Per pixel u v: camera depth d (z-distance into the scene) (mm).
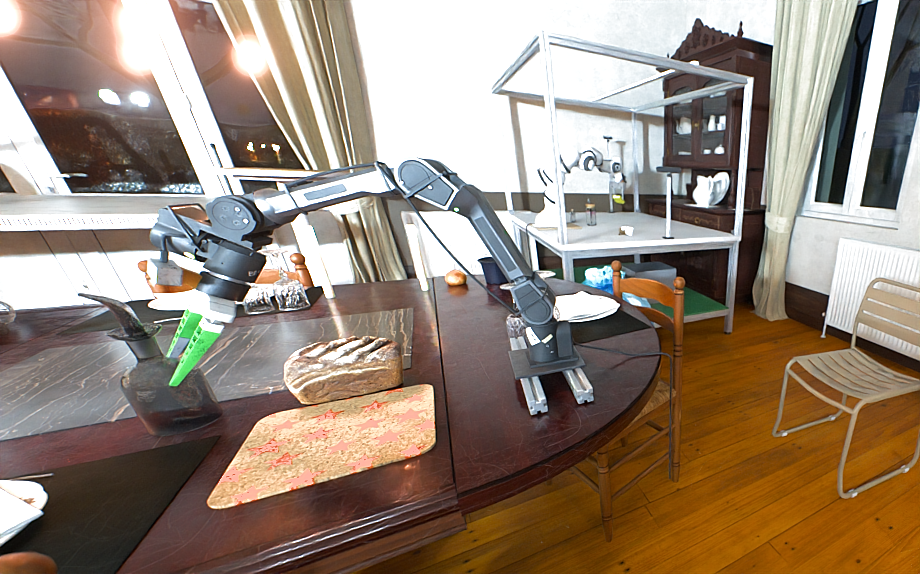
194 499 514
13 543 444
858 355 1870
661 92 4219
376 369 747
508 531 1372
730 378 2487
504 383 824
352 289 1375
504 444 643
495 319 1166
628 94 4044
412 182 641
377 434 646
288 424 660
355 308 1201
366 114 3052
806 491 1611
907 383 1611
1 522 439
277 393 752
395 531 521
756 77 3180
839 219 3142
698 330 3235
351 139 2900
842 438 1955
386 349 755
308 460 584
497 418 708
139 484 530
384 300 1281
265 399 732
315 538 472
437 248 3489
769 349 2938
